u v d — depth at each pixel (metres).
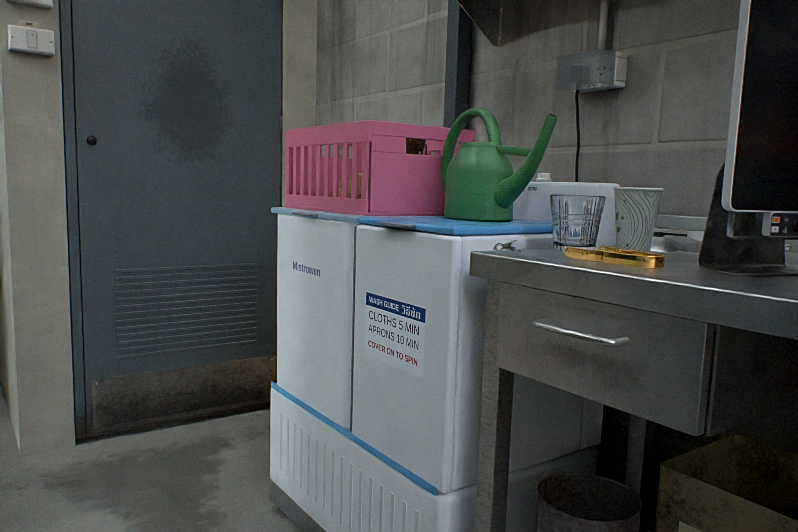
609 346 0.806
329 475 1.482
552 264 0.901
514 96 1.639
